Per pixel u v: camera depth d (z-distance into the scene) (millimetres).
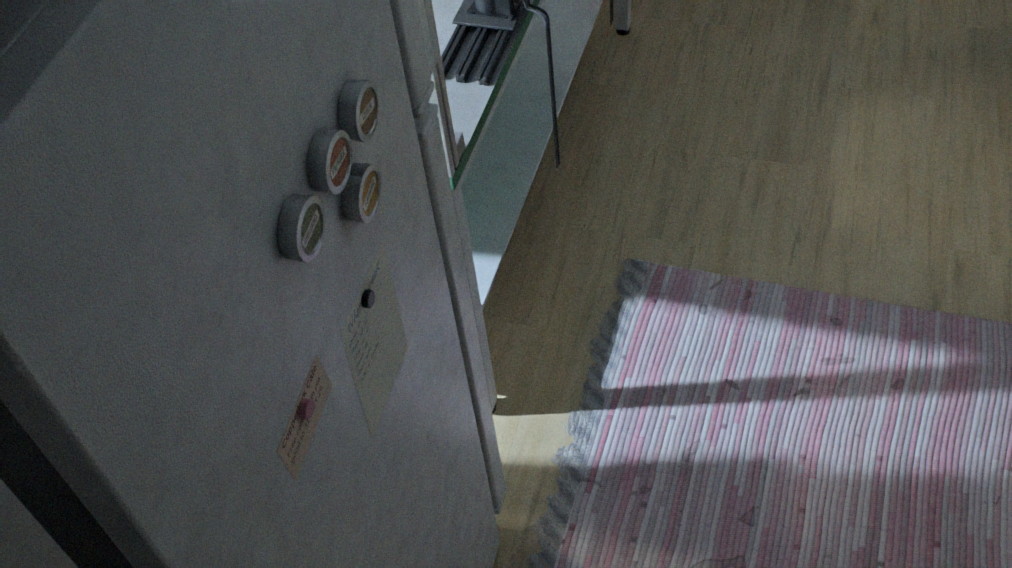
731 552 2220
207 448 965
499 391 2531
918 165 2898
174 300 877
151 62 801
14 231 681
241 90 937
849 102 3079
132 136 790
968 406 2399
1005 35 3215
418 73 1371
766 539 2230
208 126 892
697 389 2483
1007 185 2826
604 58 3293
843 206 2823
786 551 2211
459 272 1676
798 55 3230
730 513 2275
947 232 2738
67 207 729
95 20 731
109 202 774
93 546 937
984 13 3289
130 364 828
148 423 864
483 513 2062
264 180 1002
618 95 3177
